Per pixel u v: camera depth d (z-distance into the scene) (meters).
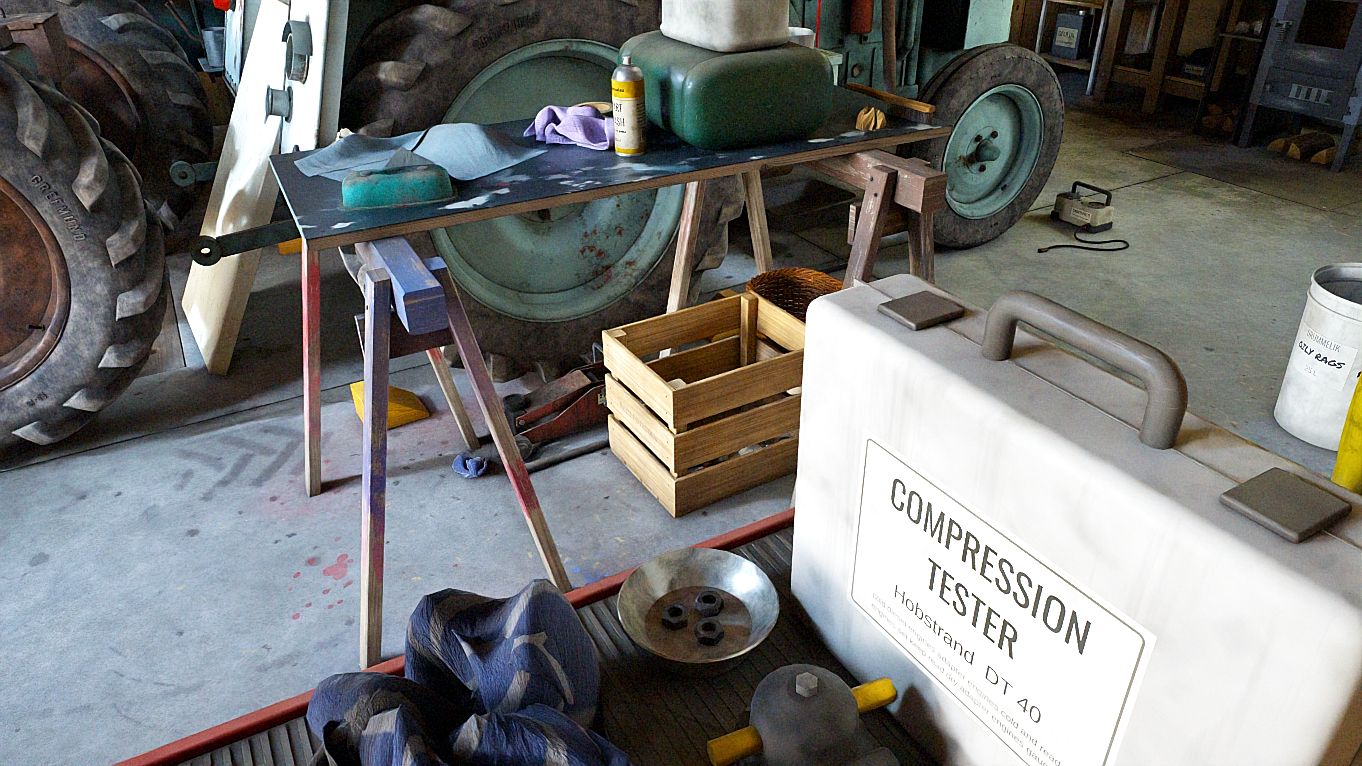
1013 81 3.248
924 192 1.806
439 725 0.555
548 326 2.586
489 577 2.019
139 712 1.723
